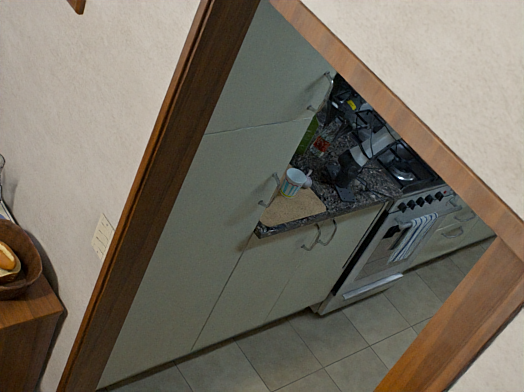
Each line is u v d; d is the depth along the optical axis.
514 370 1.175
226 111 2.133
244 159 2.366
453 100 1.174
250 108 2.191
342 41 1.317
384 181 3.251
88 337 2.220
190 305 2.868
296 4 1.365
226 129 2.194
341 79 3.550
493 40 1.108
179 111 1.730
